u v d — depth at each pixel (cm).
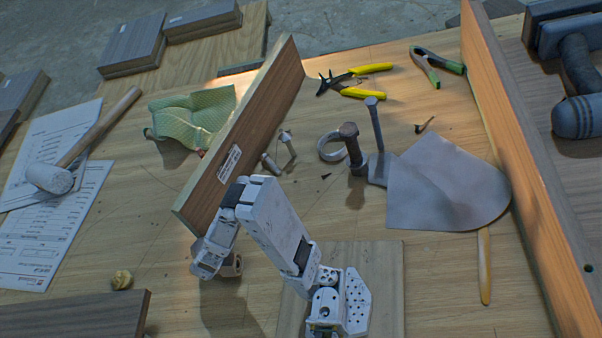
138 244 78.4
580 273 41.1
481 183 66.5
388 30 209.4
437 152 72.1
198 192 68.9
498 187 65.0
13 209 93.8
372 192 71.2
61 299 66.7
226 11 220.8
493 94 62.9
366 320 56.6
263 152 83.4
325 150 79.4
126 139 97.6
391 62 88.5
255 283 67.2
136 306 62.2
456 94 78.6
